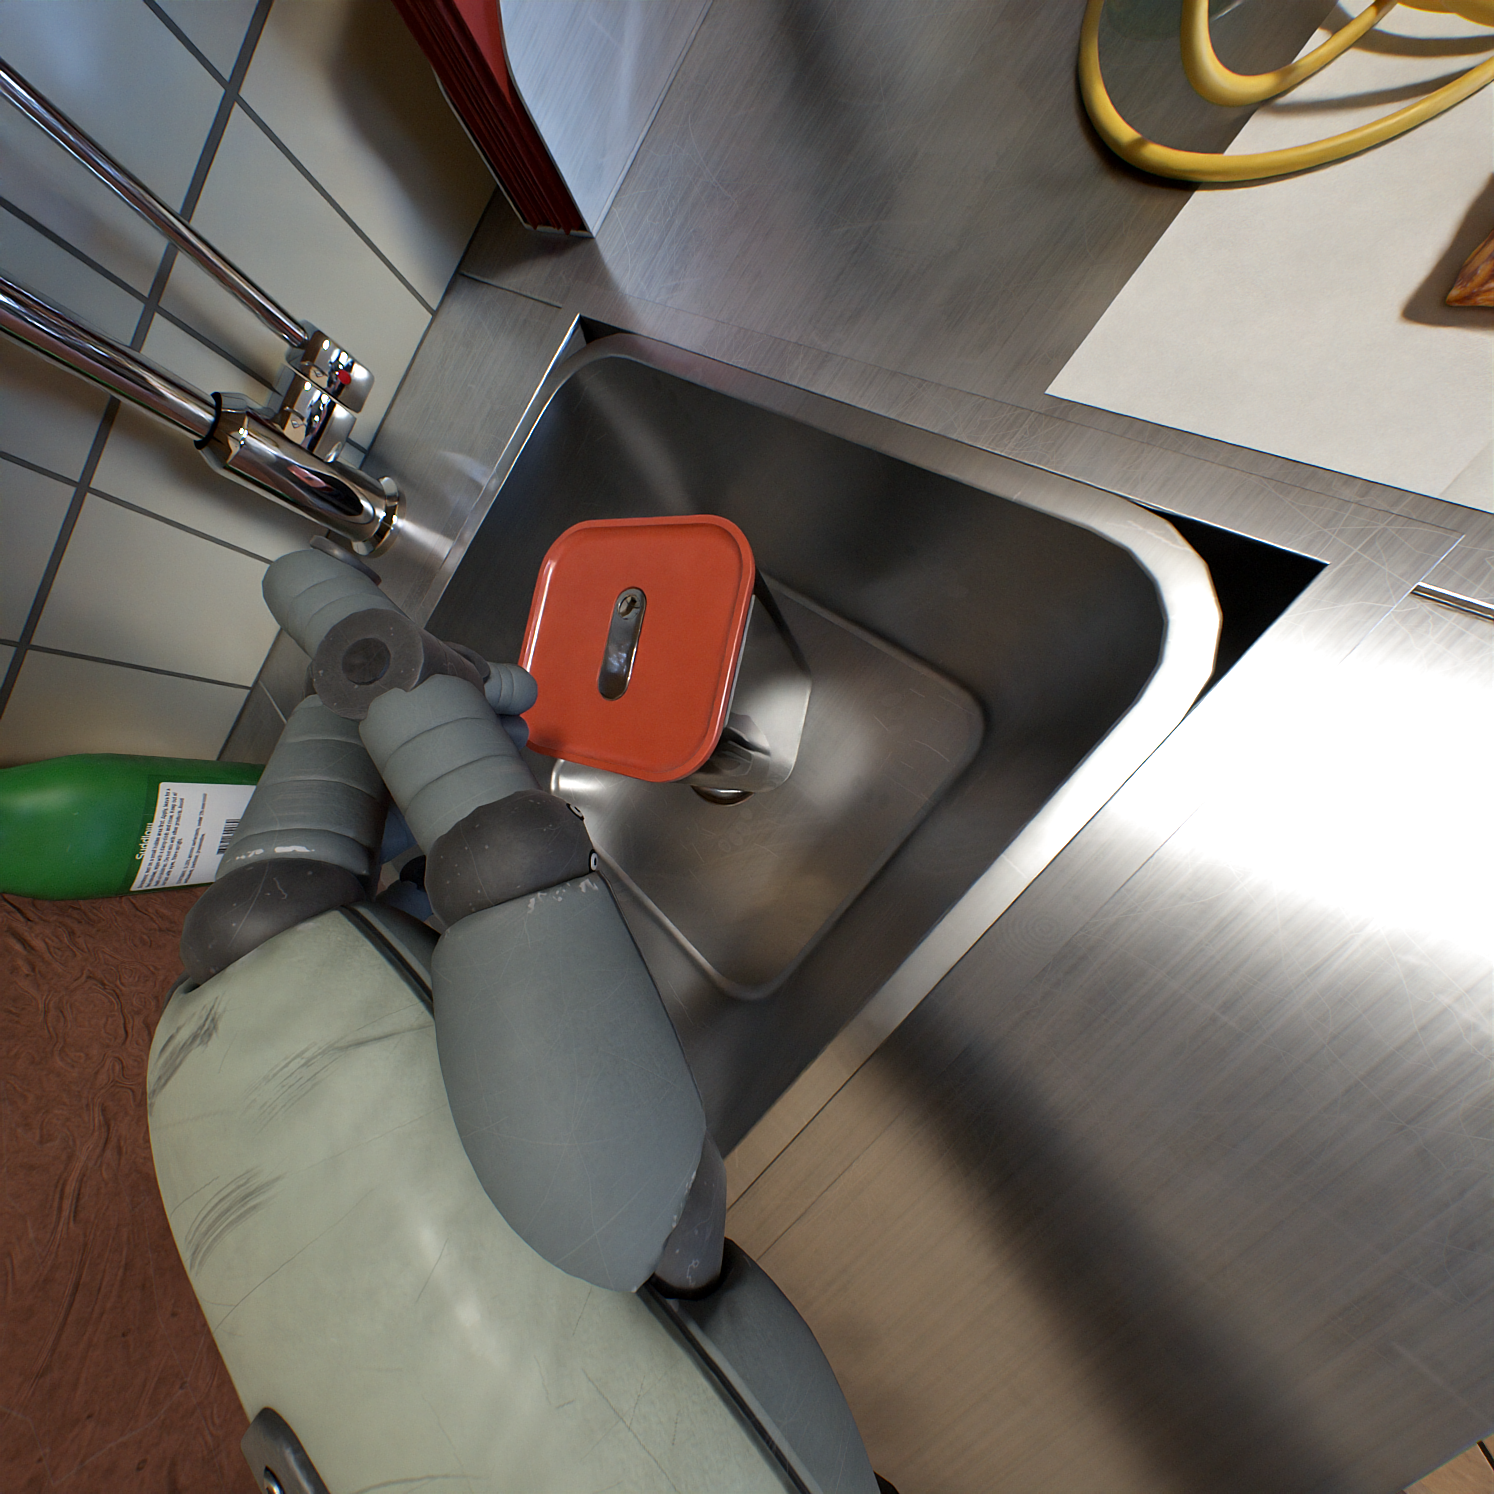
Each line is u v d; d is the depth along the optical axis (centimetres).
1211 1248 10.7
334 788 6.3
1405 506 10.7
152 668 29.2
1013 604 18.4
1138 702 12.3
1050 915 12.5
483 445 25.5
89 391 21.7
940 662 27.8
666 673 18.3
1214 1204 10.8
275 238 22.9
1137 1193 11.4
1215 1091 11.0
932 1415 12.6
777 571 32.8
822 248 17.9
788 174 19.0
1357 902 10.4
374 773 7.1
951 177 16.1
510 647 30.9
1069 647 17.2
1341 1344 9.8
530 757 38.8
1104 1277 11.4
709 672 17.4
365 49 21.6
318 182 22.9
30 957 21.9
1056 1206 12.0
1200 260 12.8
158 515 25.6
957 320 15.5
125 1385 15.0
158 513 25.5
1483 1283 9.1
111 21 17.4
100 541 24.6
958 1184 12.9
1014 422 14.3
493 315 26.5
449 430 27.1
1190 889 11.5
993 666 23.6
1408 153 11.3
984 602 19.6
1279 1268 10.3
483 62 18.5
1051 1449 11.5
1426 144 11.2
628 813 37.9
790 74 19.5
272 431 22.4
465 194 26.8
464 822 5.6
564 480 26.7
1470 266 10.4
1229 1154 10.8
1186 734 11.8
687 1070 5.6
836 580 27.5
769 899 32.2
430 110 24.1
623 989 5.2
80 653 26.6
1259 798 11.2
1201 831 11.6
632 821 37.6
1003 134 15.5
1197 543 12.9
